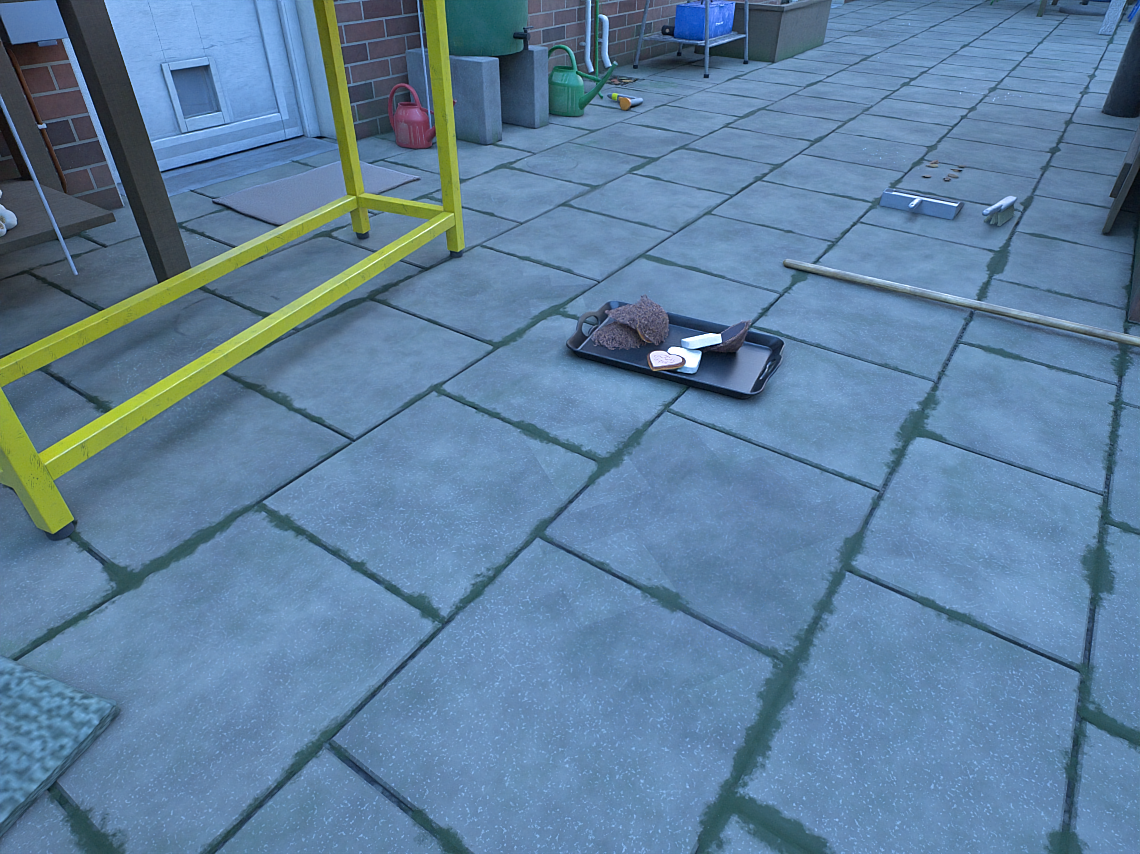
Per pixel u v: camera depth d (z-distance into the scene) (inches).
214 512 48.46
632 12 177.30
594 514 48.75
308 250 84.67
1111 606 42.77
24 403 58.61
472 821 32.41
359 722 36.23
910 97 156.14
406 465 52.74
